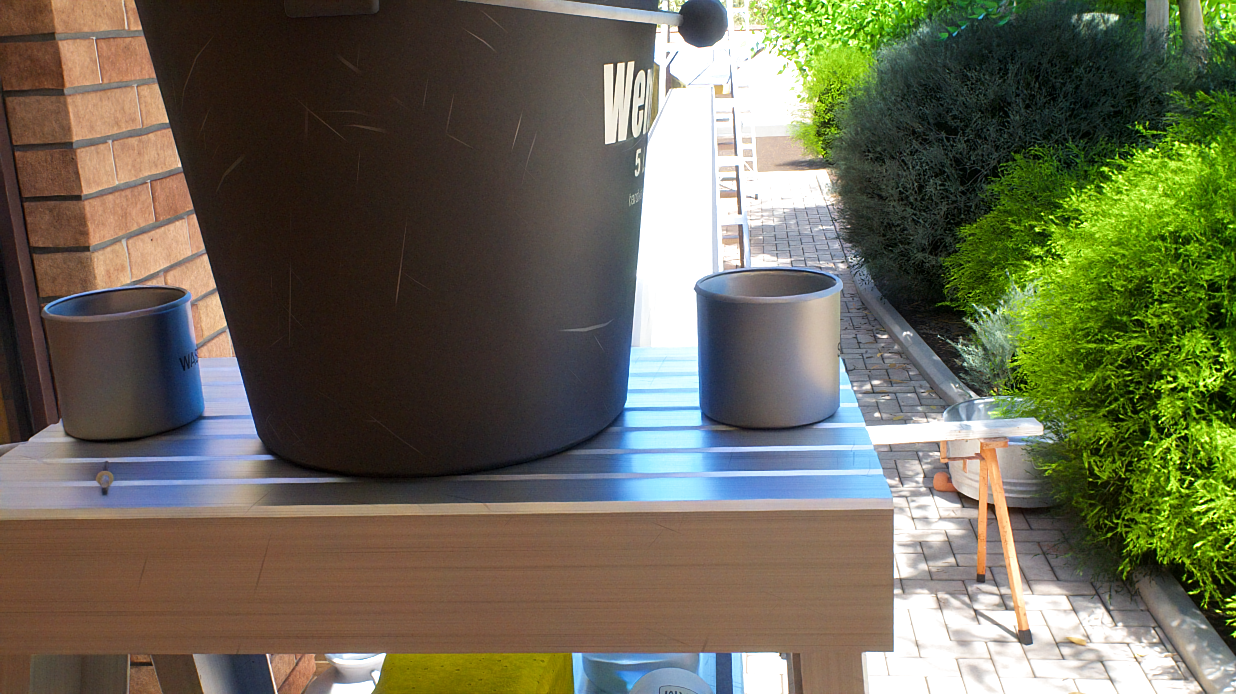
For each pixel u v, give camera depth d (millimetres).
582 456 484
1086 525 4362
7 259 2024
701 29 444
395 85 407
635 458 476
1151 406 3640
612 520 434
